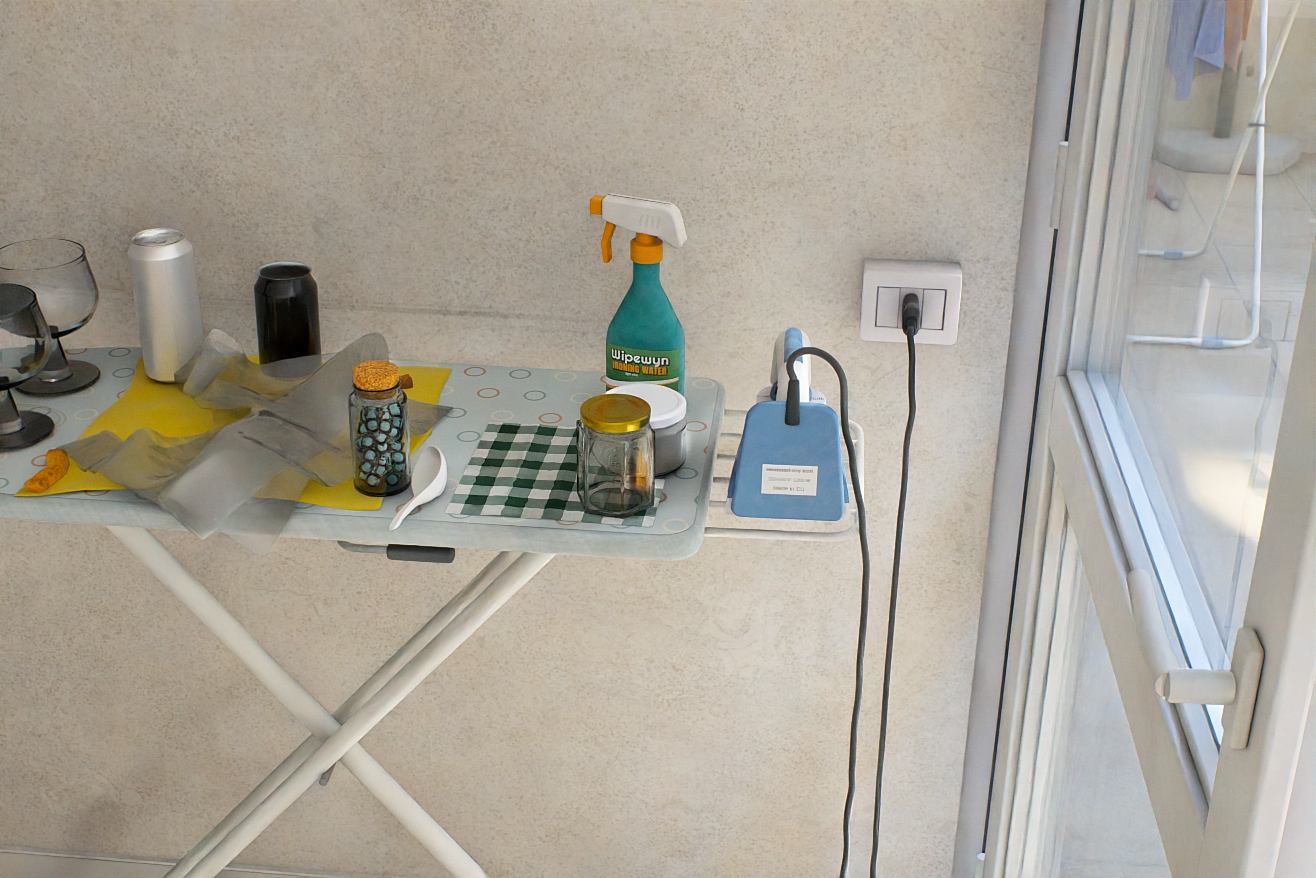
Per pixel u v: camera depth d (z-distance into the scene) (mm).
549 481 1712
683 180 1887
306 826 2330
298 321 1875
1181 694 1069
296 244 1967
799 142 1855
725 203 1893
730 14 1804
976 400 1962
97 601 2207
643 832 2275
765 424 1607
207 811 2337
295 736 2267
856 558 2066
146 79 1901
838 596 2091
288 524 1651
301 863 2359
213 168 1938
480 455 1760
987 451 1988
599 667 2171
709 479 1733
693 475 1729
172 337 1871
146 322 1866
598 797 2258
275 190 1941
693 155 1874
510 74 1856
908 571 2066
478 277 1961
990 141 1833
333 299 1992
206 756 2297
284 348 1883
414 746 2254
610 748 2223
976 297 1909
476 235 1939
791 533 1662
